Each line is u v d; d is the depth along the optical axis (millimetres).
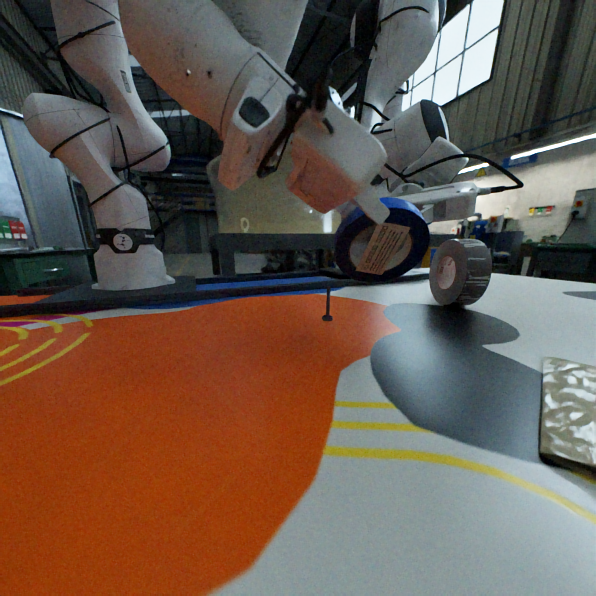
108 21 426
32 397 216
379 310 478
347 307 501
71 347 319
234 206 1813
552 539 112
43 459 154
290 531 115
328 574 100
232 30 215
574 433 162
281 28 240
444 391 221
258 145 220
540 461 151
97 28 419
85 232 2914
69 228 2244
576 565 103
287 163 1607
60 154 470
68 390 226
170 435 173
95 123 472
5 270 1149
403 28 449
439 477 141
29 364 275
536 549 108
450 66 5882
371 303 532
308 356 290
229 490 134
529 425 180
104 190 507
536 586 97
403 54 470
